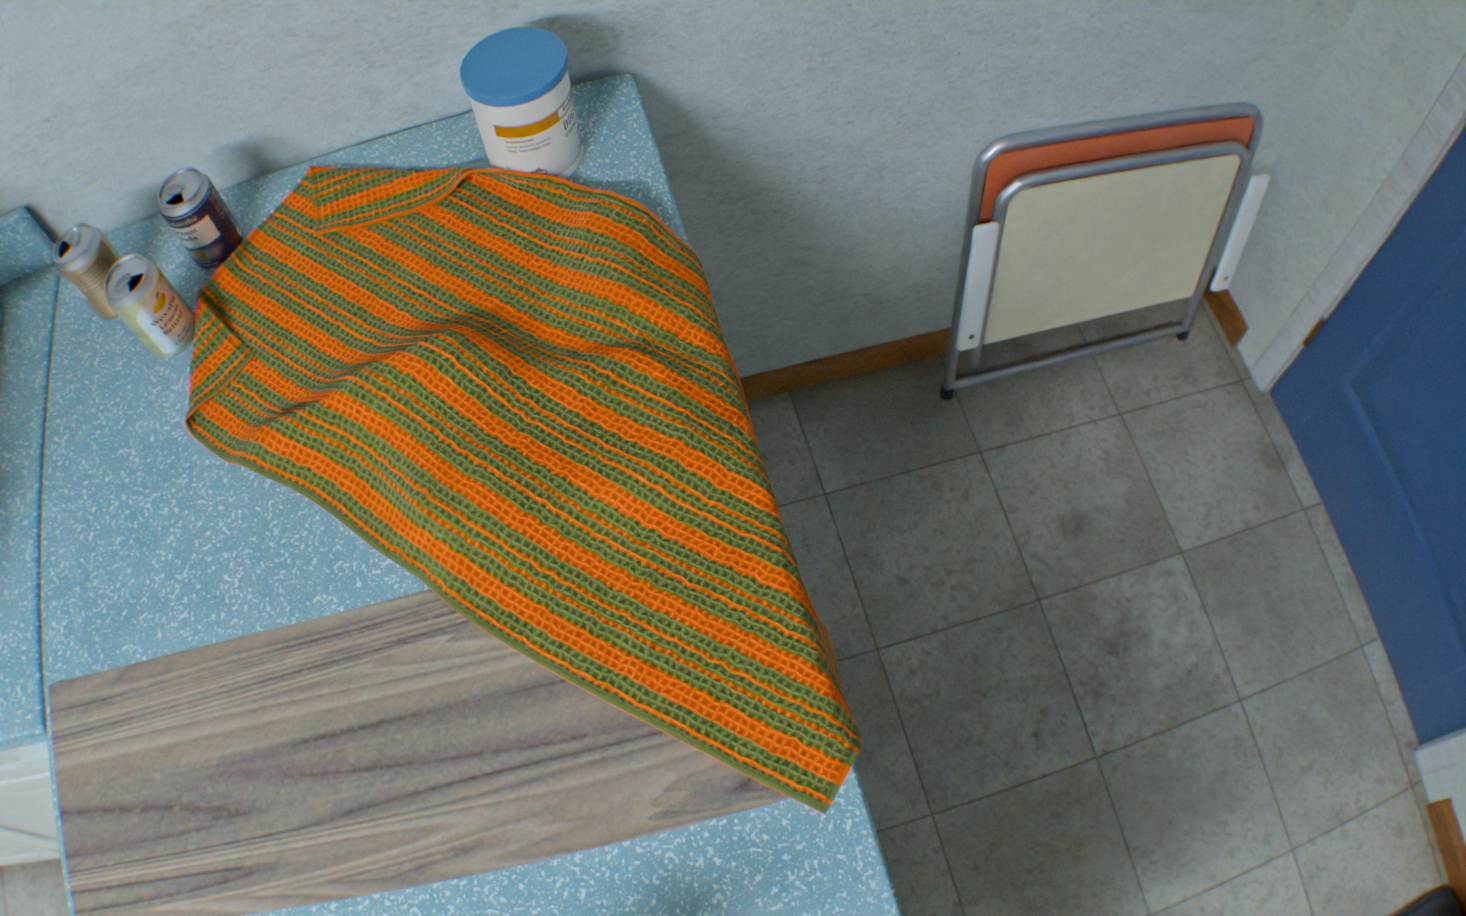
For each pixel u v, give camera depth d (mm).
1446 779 1559
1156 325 2055
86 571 894
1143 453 1932
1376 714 1697
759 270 1627
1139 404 1977
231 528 914
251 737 828
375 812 804
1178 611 1798
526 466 902
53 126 920
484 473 893
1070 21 1270
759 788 816
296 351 992
